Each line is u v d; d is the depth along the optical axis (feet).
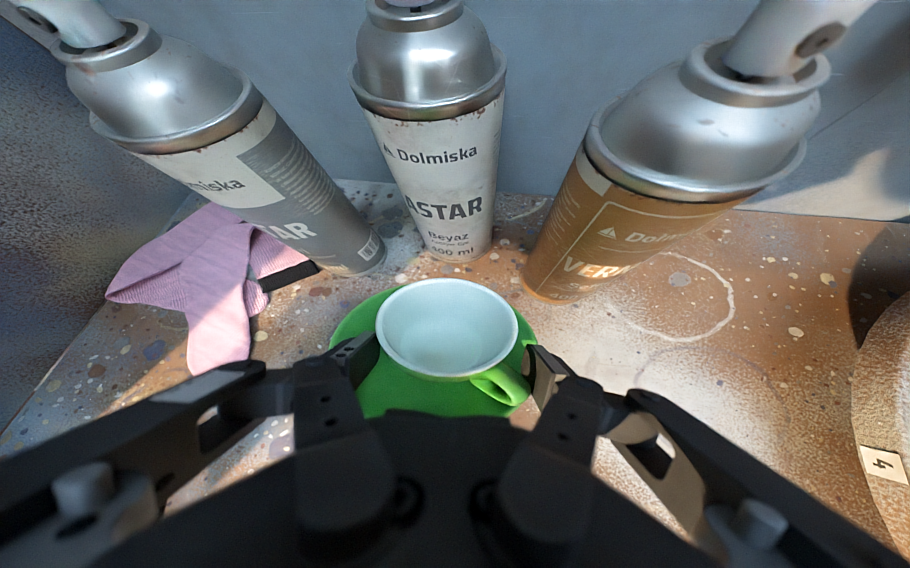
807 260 0.796
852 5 0.166
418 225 0.674
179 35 0.593
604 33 0.484
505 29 0.499
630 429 0.262
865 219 0.850
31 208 0.696
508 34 0.506
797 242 0.821
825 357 0.690
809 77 0.209
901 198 0.750
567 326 0.755
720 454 0.189
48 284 0.748
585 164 0.312
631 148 0.266
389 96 0.332
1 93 0.625
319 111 0.739
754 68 0.205
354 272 0.813
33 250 0.712
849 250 0.802
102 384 0.758
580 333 0.746
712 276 0.792
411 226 0.917
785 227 0.843
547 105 0.631
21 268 0.700
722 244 0.831
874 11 0.411
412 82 0.312
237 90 0.354
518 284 0.813
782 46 0.189
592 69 0.544
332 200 0.554
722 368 0.692
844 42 0.451
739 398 0.664
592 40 0.497
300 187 0.473
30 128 0.671
